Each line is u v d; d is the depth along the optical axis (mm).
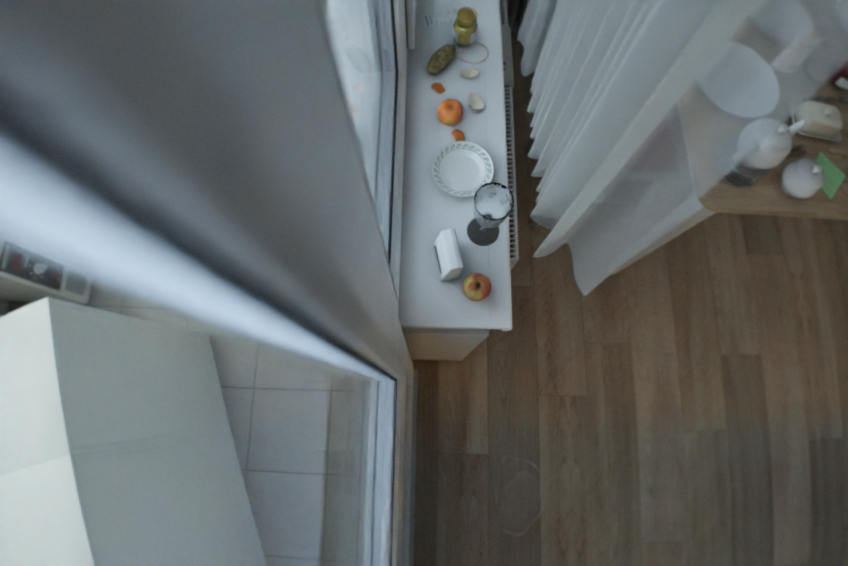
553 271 1837
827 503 1582
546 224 1889
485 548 1576
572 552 1568
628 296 1809
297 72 124
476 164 1069
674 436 1668
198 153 80
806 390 1702
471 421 1690
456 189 1046
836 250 1856
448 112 1060
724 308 1793
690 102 1180
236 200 99
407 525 1524
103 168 69
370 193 459
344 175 200
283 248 132
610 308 1797
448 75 1140
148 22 56
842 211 1099
